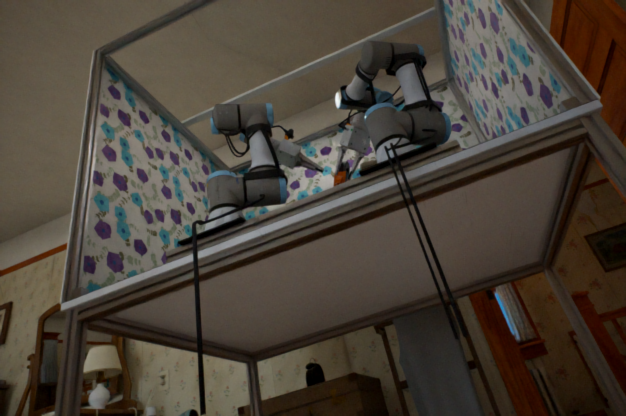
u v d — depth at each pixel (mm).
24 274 3542
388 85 3065
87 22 2321
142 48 2523
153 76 2704
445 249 1291
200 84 2836
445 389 1756
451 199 1018
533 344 4207
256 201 1071
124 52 2520
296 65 2873
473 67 1670
